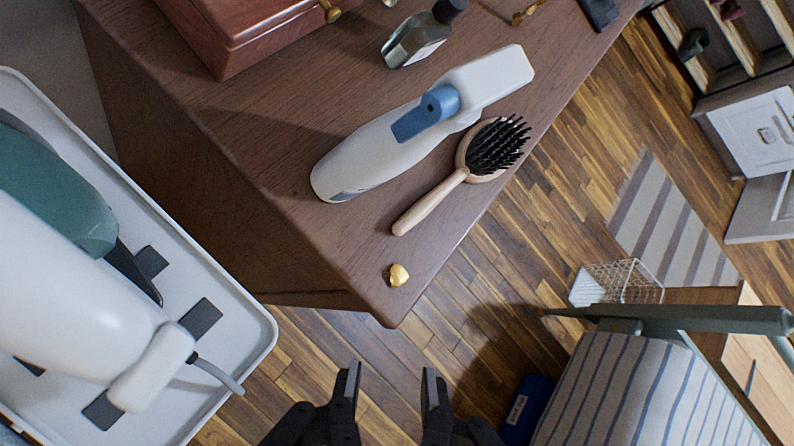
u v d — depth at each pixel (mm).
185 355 164
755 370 1510
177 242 354
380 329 1362
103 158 333
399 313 434
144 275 324
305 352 1240
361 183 345
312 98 431
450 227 483
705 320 1187
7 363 292
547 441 1200
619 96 2203
